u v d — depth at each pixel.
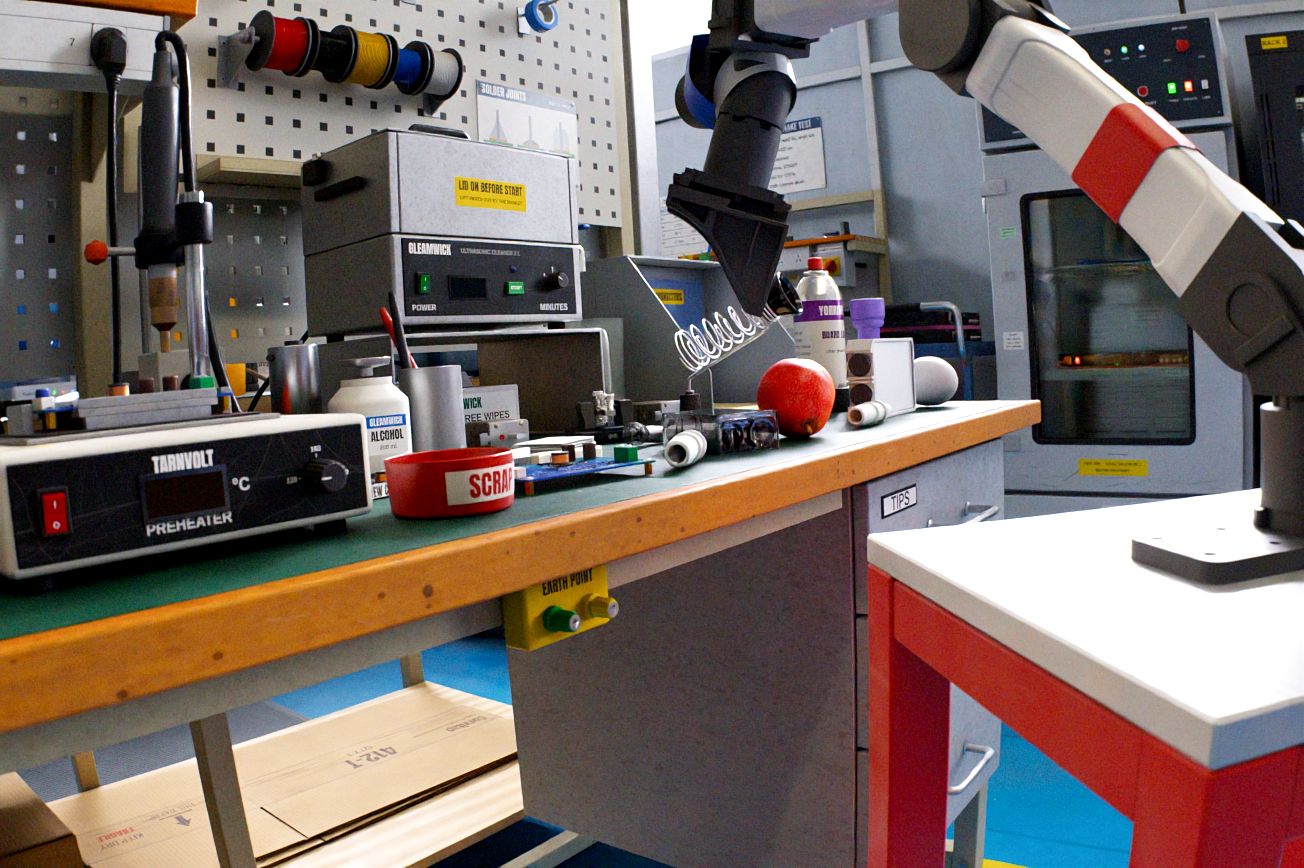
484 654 2.833
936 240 3.479
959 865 1.261
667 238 4.257
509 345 1.160
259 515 0.432
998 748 1.200
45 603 0.333
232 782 1.038
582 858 1.574
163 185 0.637
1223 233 0.393
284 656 0.358
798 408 0.835
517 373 1.156
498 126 1.320
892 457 0.809
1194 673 0.257
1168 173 0.424
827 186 3.739
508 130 1.336
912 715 0.492
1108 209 0.461
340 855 1.271
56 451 0.354
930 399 1.160
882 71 3.507
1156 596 0.343
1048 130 0.489
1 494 0.333
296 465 0.449
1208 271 0.404
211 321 0.660
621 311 1.245
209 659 0.331
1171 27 2.183
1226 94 2.124
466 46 1.268
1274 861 0.229
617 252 1.553
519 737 1.179
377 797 1.439
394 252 0.870
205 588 0.359
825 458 0.711
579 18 1.453
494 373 1.182
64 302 0.891
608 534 0.515
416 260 0.889
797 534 0.897
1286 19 2.553
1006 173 2.543
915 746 0.494
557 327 1.067
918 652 0.451
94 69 0.663
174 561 0.419
